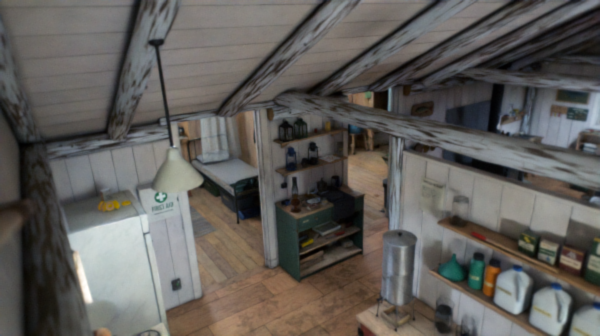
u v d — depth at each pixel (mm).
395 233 2643
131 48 1916
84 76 2264
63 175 3312
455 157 6382
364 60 3387
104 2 1638
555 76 4339
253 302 4267
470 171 2395
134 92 2338
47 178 2135
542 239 2126
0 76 1688
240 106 3447
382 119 2859
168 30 1749
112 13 1732
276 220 4695
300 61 3149
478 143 2260
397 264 2565
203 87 3073
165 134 3559
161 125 3552
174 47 2240
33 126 2491
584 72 6407
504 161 2155
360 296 4293
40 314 1067
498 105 5859
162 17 1611
